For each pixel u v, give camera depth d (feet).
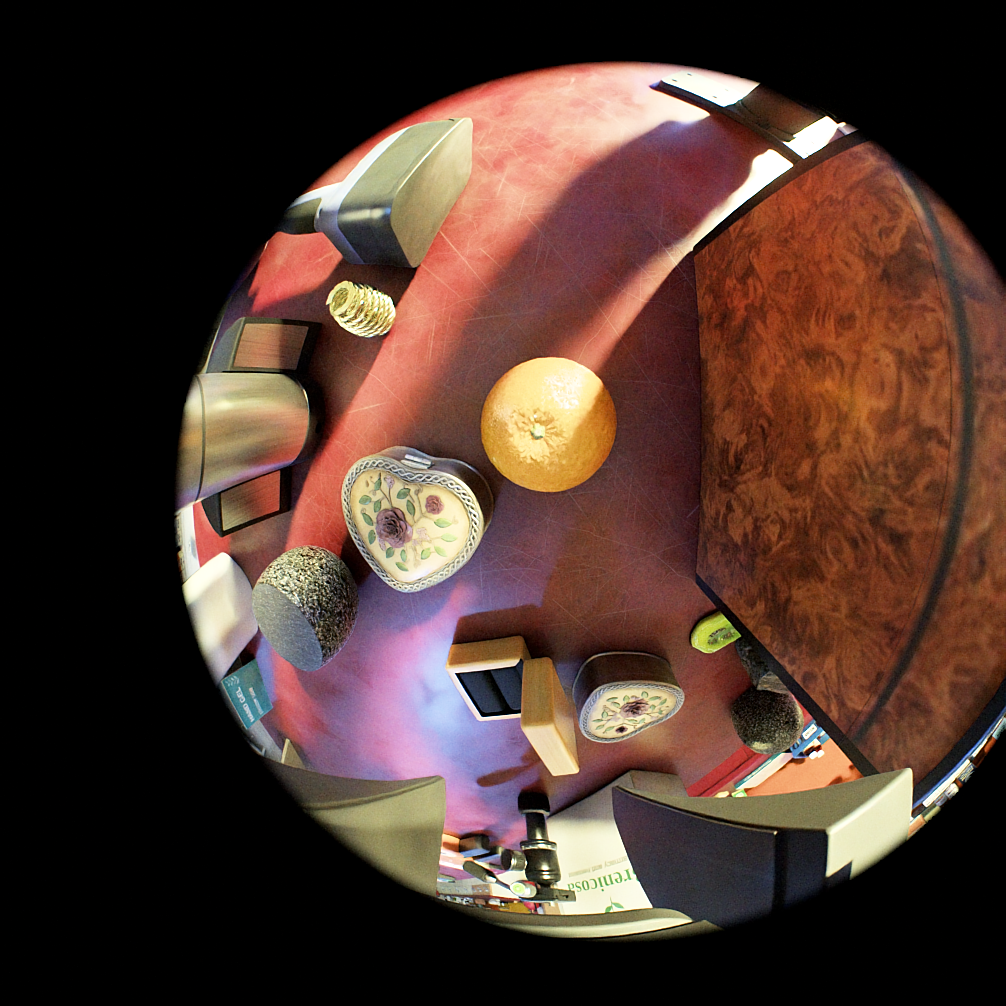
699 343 0.581
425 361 0.483
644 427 0.604
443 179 0.287
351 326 0.335
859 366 0.248
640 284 0.527
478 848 0.851
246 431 0.232
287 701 0.560
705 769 1.028
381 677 0.619
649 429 0.607
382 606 0.577
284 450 0.348
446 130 0.181
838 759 3.056
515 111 0.311
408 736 0.687
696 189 0.477
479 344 0.499
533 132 0.357
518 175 0.400
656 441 0.616
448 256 0.432
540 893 0.412
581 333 0.533
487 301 0.479
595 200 0.454
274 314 0.335
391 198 0.206
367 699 0.626
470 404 0.525
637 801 0.179
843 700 0.277
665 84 0.304
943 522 0.178
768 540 0.444
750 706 0.827
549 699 0.483
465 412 0.526
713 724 0.917
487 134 0.332
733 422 0.507
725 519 0.566
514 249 0.459
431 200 0.301
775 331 0.363
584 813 0.857
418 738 0.695
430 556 0.473
